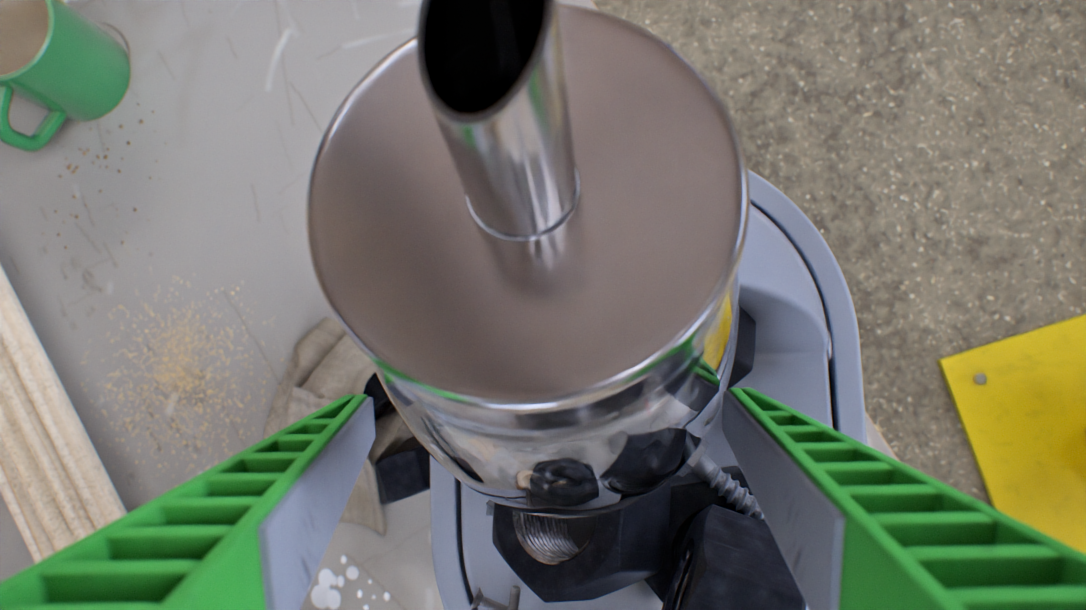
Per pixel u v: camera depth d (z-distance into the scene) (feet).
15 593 0.250
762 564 0.728
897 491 0.317
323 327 2.023
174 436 2.056
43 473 1.864
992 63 4.724
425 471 1.837
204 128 2.136
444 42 0.272
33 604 0.257
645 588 0.963
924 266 4.637
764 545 0.752
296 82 2.126
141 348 2.089
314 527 0.360
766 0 4.888
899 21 4.800
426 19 0.255
